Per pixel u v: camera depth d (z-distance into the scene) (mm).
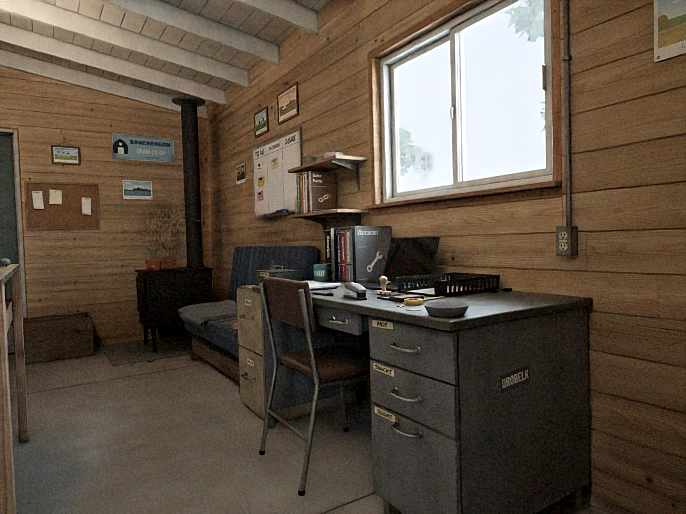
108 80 4611
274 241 3841
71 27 3385
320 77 3118
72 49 3915
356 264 2405
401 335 1467
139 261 4823
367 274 2444
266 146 3856
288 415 2575
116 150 4691
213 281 5228
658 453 1487
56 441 2370
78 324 4163
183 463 2092
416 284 2003
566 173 1683
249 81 4128
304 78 3300
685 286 1405
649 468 1511
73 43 3904
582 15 1631
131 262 4781
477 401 1334
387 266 2355
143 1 3082
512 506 1426
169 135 4970
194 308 3892
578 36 1646
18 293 2361
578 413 1617
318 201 2908
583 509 1657
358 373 1929
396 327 1486
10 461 1247
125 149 4736
